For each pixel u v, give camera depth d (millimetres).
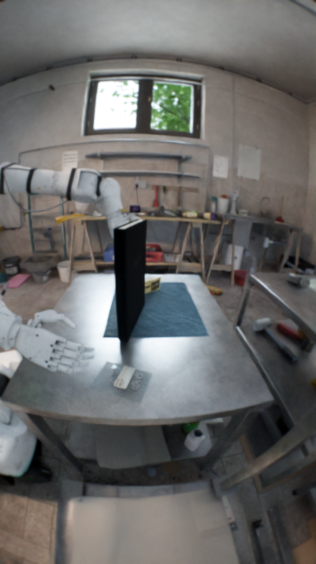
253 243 2800
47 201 2339
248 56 1187
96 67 1540
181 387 404
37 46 840
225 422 846
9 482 359
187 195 2467
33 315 1629
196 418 342
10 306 1719
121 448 605
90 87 1791
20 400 320
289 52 788
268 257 2912
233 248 2208
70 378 404
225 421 852
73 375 413
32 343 342
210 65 1580
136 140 2055
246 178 2386
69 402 345
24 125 1802
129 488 506
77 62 1442
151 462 552
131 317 552
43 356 351
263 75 1520
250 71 1526
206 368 456
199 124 2165
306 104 1756
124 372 417
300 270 2234
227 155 2247
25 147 1958
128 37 1070
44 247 2603
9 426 444
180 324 625
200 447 615
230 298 2132
